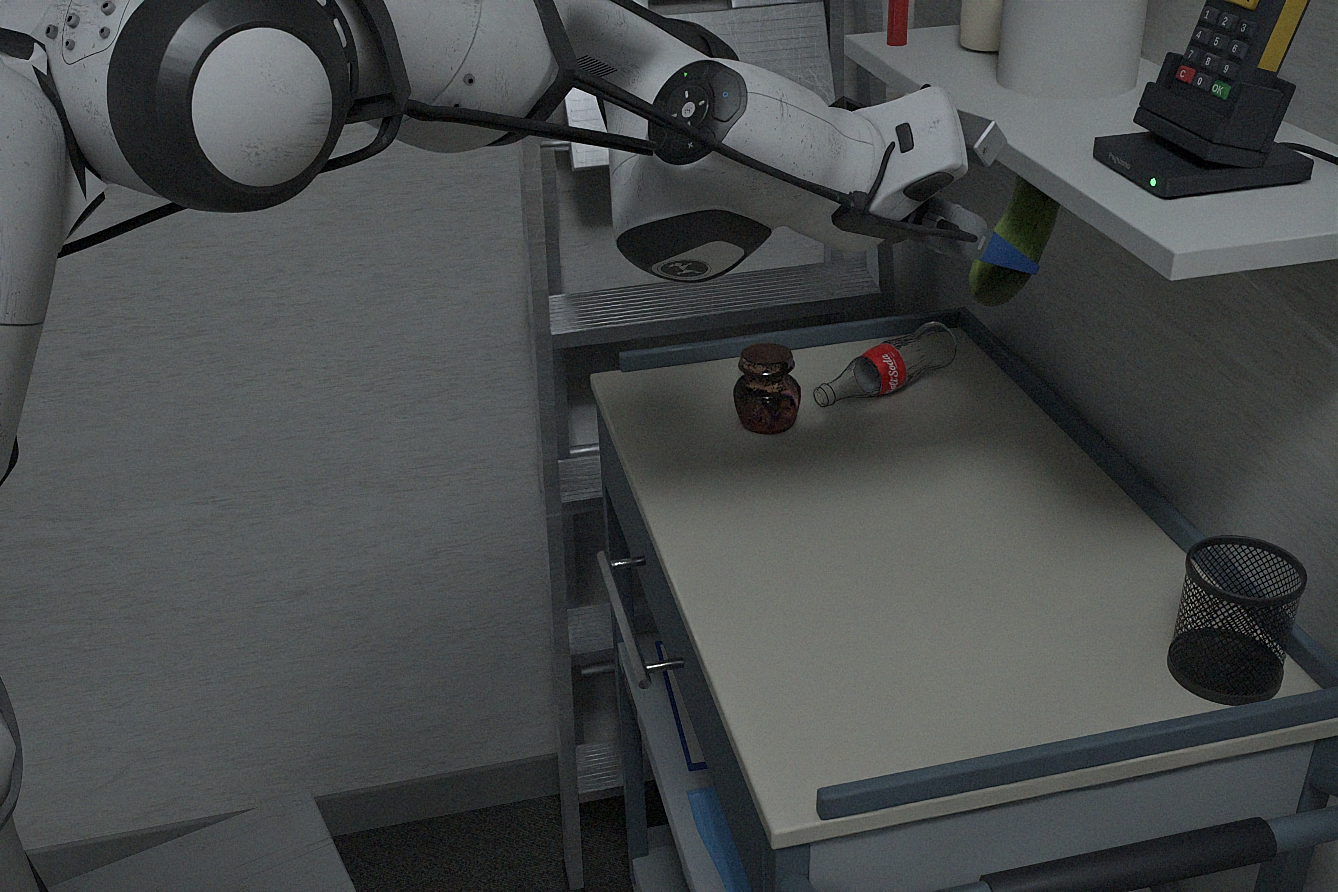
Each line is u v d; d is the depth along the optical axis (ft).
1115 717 3.213
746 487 4.179
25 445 5.588
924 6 5.437
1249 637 3.405
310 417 5.817
